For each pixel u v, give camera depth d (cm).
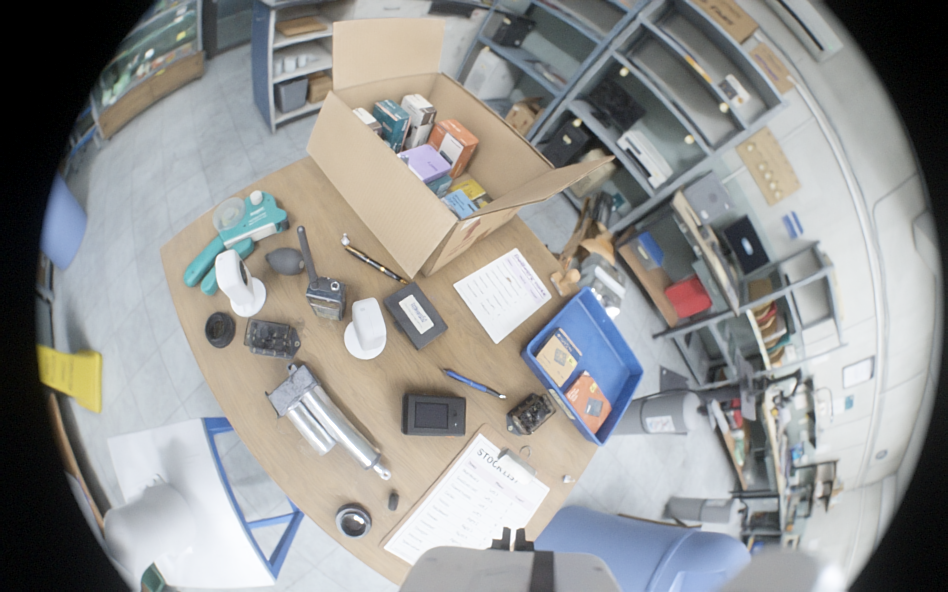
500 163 62.2
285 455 33.9
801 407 158.2
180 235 32.8
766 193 121.6
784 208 116.0
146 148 65.3
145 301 63.4
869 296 70.7
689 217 144.0
